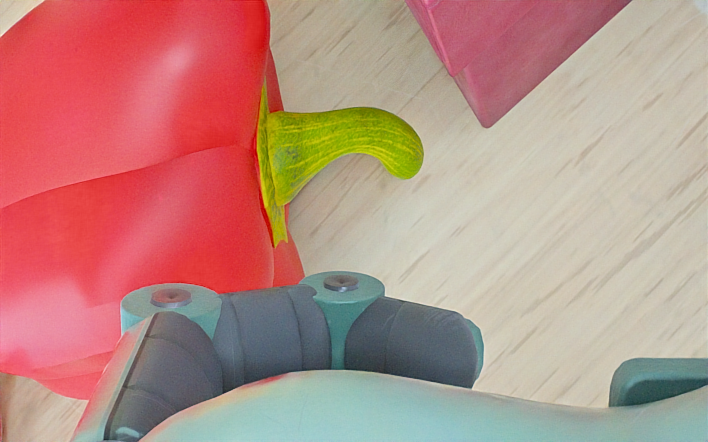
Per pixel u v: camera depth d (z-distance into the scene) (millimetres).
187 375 123
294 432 84
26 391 276
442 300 252
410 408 82
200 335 134
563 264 246
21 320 211
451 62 214
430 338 140
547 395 240
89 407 114
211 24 204
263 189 222
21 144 210
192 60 202
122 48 203
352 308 145
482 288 250
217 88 205
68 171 207
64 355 214
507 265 249
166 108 203
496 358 245
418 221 258
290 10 280
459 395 84
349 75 271
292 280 234
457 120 261
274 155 227
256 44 210
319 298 145
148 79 201
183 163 206
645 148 247
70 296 207
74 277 206
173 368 121
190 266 205
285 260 234
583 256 245
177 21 202
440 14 199
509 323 246
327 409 84
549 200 250
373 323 144
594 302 242
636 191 245
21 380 277
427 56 267
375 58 270
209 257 207
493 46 229
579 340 241
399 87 267
